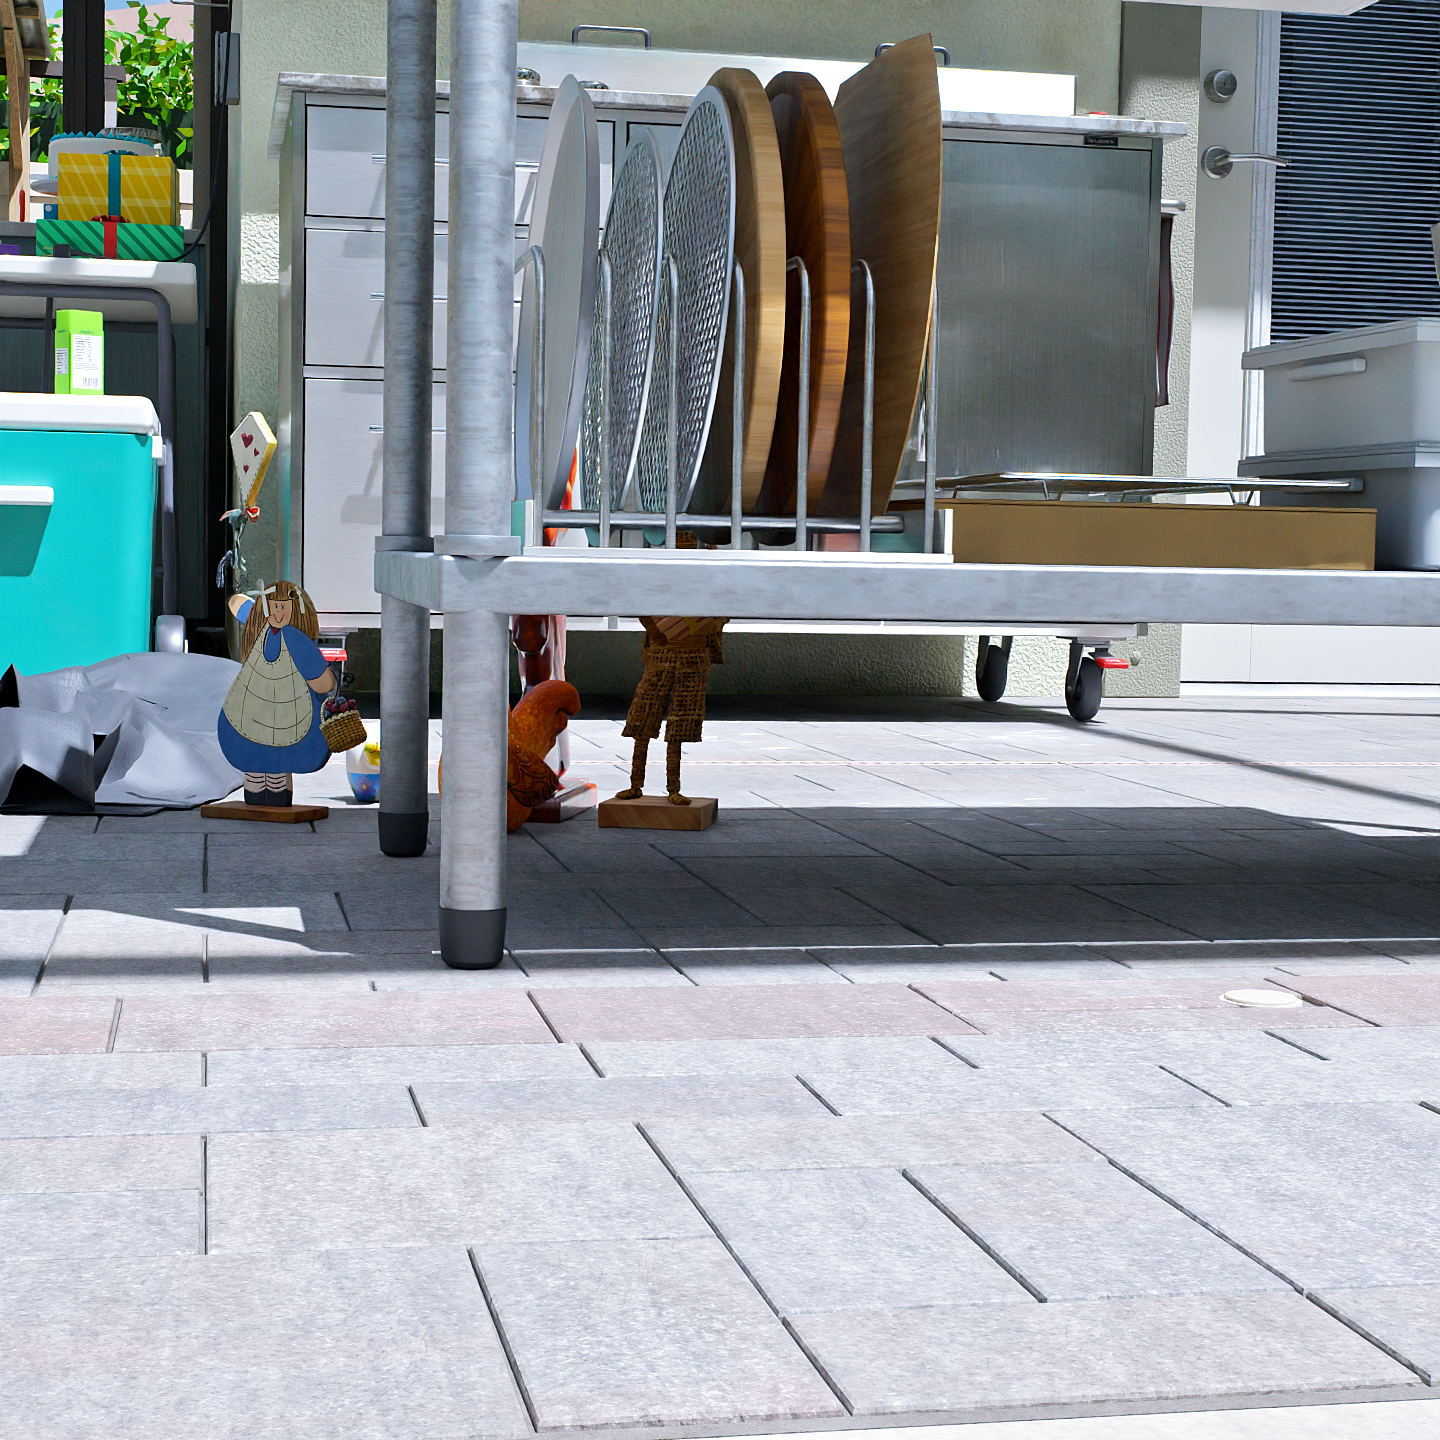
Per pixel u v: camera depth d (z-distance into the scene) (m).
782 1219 0.963
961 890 1.915
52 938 1.610
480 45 1.473
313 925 1.679
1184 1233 0.954
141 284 4.319
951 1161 1.060
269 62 4.221
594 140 1.666
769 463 1.813
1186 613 1.586
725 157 1.756
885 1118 1.138
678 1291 0.867
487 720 1.503
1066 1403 0.770
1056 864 2.093
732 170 1.664
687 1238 0.939
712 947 1.621
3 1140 1.066
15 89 10.097
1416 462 1.781
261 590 2.313
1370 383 1.866
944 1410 0.762
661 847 2.156
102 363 3.490
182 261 4.390
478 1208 0.970
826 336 1.658
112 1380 0.764
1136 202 3.776
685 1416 0.746
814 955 1.600
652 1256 0.909
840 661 4.494
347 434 3.567
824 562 1.539
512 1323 0.827
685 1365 0.788
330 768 2.851
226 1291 0.856
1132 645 4.581
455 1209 0.968
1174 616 1.585
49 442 3.409
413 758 2.046
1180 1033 1.359
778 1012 1.394
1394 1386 0.792
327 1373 0.774
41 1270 0.876
